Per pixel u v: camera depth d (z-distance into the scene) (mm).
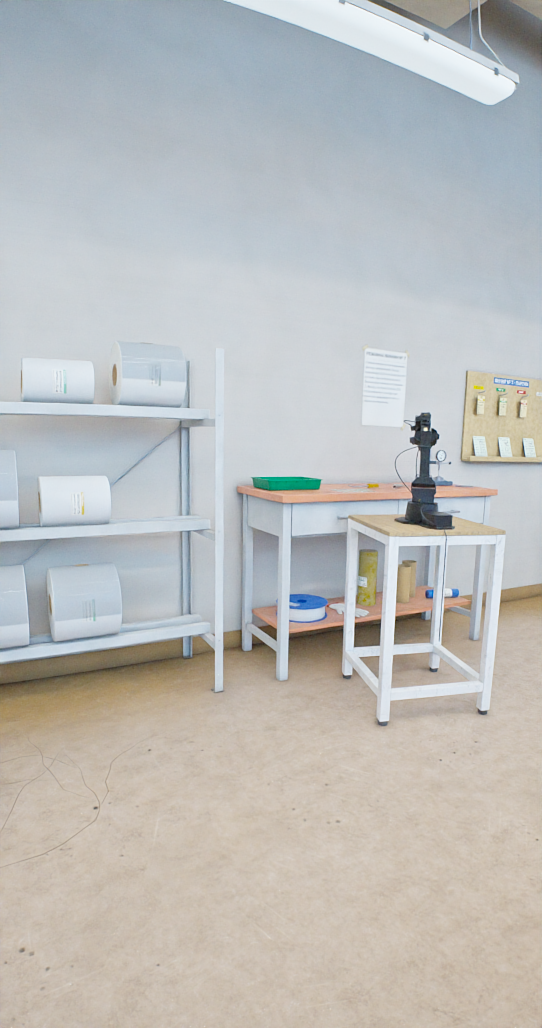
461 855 1464
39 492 2149
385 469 3252
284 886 1350
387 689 2143
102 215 2318
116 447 2510
